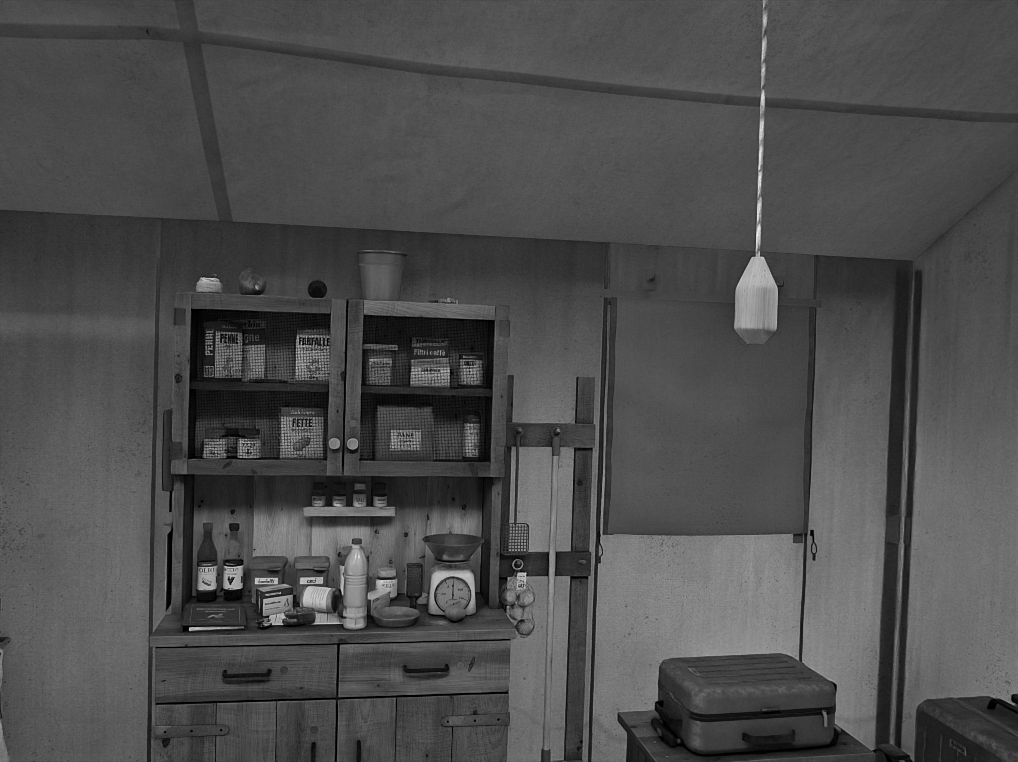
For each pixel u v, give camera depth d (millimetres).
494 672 2658
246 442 2791
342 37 2214
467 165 2729
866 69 2383
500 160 2711
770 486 3330
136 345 2926
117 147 2566
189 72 2319
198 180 2745
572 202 2949
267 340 2934
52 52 2207
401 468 2781
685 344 3238
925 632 3293
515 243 3146
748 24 2200
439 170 2747
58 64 2246
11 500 2867
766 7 457
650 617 3271
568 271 3182
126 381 2923
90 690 2922
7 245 2849
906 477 3436
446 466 2806
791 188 2927
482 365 2833
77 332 2895
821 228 3174
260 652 2533
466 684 2643
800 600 3373
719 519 3291
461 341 3051
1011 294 2915
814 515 3376
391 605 2876
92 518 2912
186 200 2843
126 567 2933
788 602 3366
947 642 3170
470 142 2622
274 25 2179
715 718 2771
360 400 2753
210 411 2907
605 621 3239
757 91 2441
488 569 2922
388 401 2782
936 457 3267
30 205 2827
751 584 3338
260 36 2214
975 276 3088
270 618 2676
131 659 2943
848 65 2364
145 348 2930
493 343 2837
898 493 3443
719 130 2601
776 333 3311
